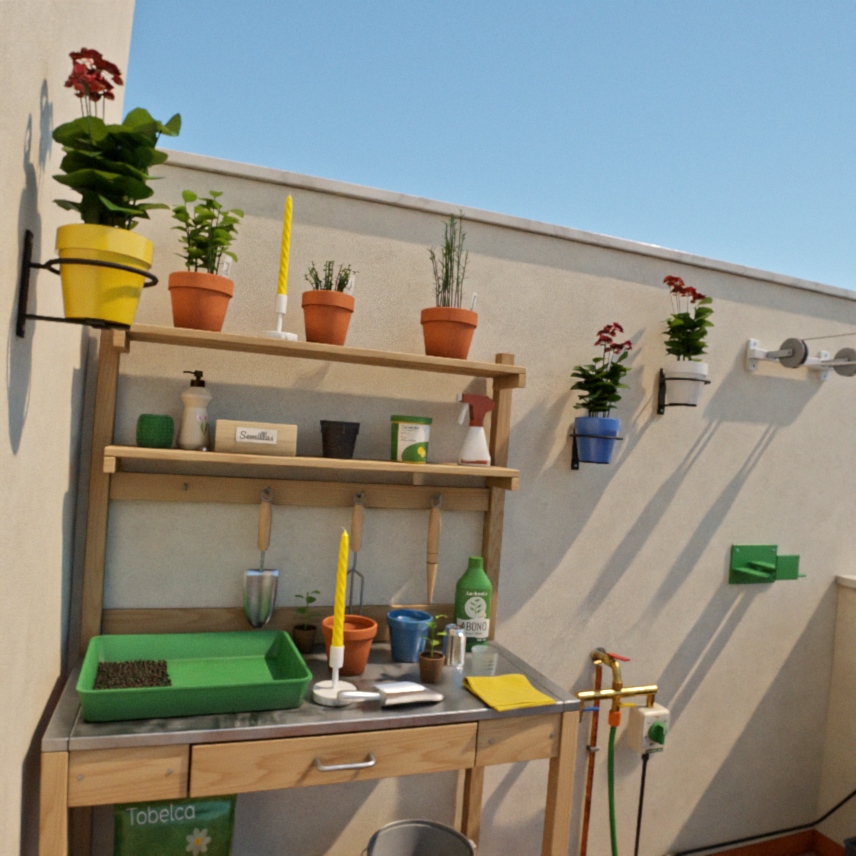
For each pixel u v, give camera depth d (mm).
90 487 1405
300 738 1161
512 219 1782
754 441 2116
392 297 1689
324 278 1629
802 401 2190
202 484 1497
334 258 1636
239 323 1560
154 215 1491
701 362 1839
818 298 2211
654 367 1974
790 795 2208
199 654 1423
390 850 1575
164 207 894
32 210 865
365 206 1662
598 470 1910
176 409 1515
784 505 2167
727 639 2091
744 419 2100
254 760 1133
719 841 2100
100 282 835
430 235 1723
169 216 1502
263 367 1581
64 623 1377
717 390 2060
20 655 981
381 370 1682
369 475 1675
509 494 1812
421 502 1680
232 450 1396
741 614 2110
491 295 1785
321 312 1462
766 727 2160
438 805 1753
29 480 977
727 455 2078
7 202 748
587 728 1912
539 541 1846
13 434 865
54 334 1080
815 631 2230
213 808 1401
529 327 1826
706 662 2063
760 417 2124
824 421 2228
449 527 1752
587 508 1899
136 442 1378
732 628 2097
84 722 1090
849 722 2177
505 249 1798
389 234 1684
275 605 1598
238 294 1558
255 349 1473
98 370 1408
